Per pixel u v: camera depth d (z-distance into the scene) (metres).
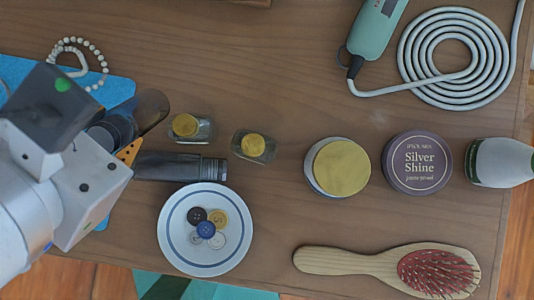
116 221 0.526
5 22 0.534
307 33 0.533
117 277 1.416
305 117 0.529
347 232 0.524
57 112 0.239
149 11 0.534
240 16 0.534
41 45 0.533
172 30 0.533
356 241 0.524
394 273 0.511
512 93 0.529
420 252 0.511
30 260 0.279
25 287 1.416
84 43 0.523
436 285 0.502
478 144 0.499
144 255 0.524
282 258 0.524
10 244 0.257
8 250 0.256
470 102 0.529
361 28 0.495
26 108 0.222
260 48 0.532
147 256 0.524
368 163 0.466
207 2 0.534
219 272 0.503
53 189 0.290
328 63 0.531
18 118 0.241
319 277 0.523
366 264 0.511
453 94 0.523
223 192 0.508
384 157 0.509
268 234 0.525
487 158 0.474
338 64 0.515
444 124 0.528
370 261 0.511
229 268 0.502
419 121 0.529
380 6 0.491
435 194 0.526
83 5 0.535
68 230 0.311
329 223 0.525
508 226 1.418
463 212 0.525
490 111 0.529
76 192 0.291
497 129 0.528
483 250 0.523
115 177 0.313
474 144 0.509
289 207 0.526
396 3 0.491
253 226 0.525
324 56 0.532
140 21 0.534
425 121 0.529
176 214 0.514
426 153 0.501
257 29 0.533
